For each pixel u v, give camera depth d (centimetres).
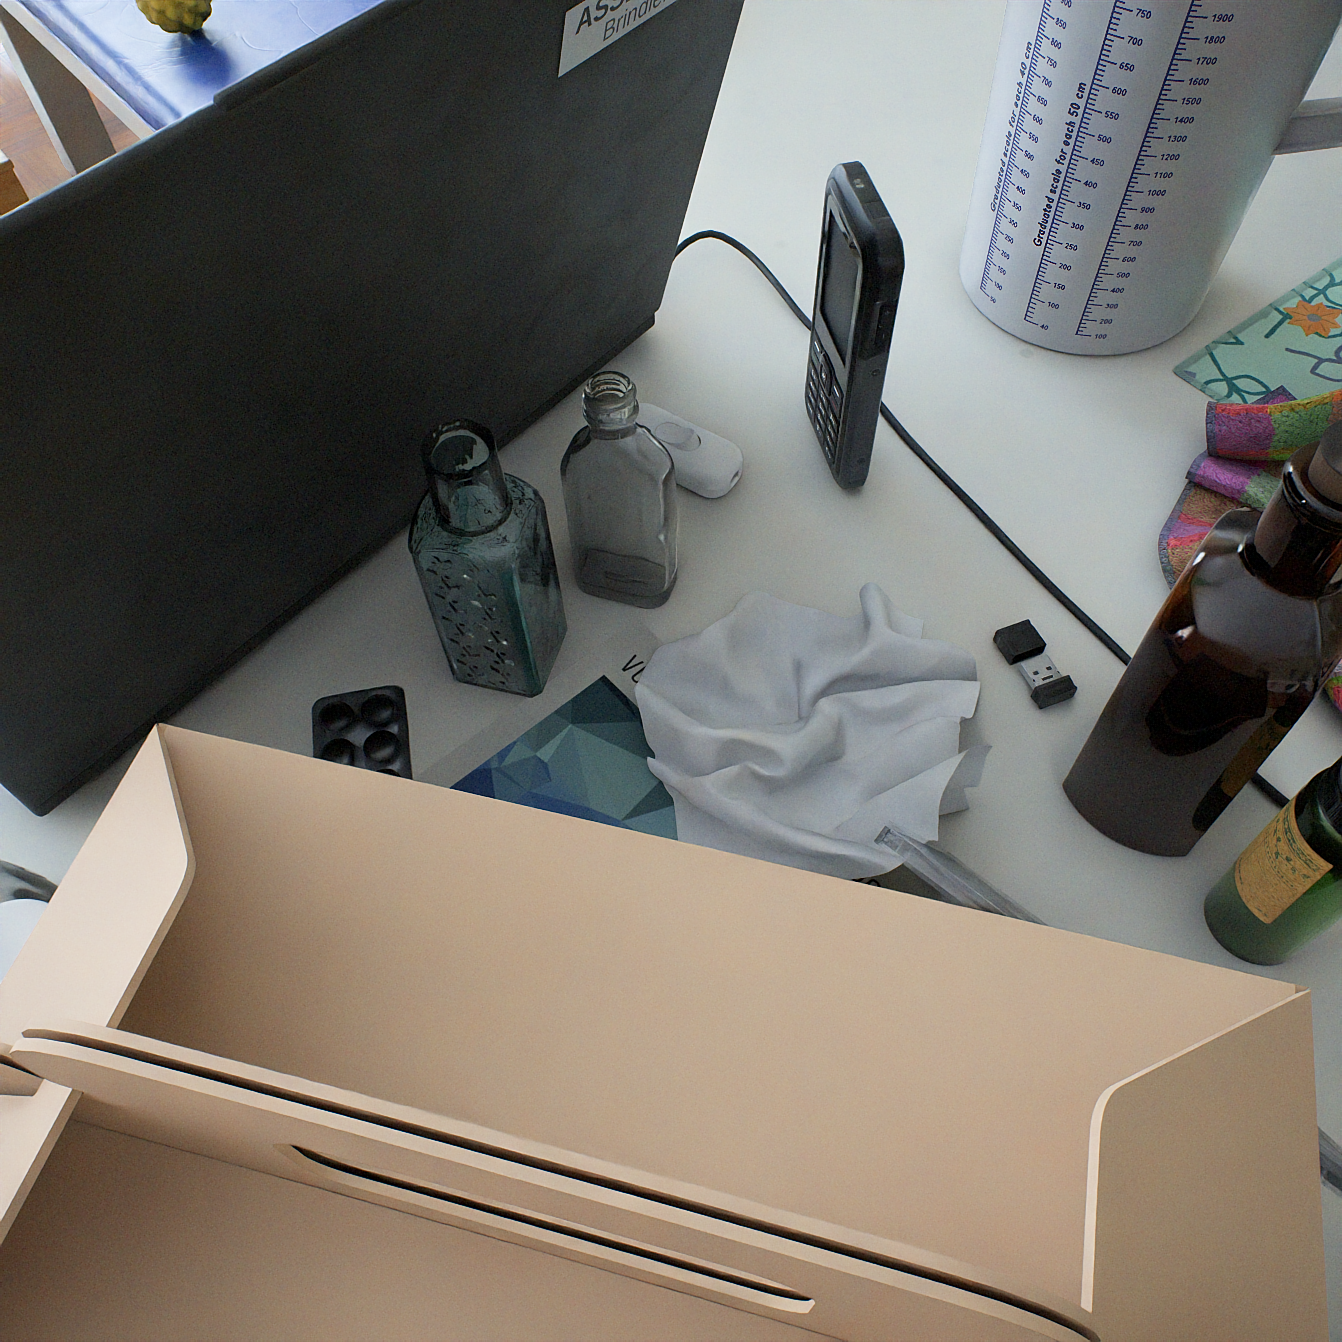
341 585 50.1
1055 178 50.6
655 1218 13.5
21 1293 19.5
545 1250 19.3
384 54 29.2
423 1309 19.2
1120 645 47.8
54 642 35.8
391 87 30.2
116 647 38.9
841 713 44.9
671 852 23.7
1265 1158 19.3
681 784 42.4
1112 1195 16.4
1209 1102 18.7
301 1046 21.6
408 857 23.7
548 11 33.3
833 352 48.5
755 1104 20.9
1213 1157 18.3
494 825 24.1
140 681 41.8
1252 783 44.3
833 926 22.8
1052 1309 13.2
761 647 47.5
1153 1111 17.7
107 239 26.3
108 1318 19.3
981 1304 12.9
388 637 48.6
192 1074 15.2
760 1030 21.6
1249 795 44.0
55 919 22.4
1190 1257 17.2
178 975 22.4
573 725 46.1
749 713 46.2
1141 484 52.6
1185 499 51.5
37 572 32.7
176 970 22.4
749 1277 17.9
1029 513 51.8
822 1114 20.8
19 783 40.2
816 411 52.5
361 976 22.3
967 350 57.6
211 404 33.6
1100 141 48.2
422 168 33.7
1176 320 56.4
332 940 22.7
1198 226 51.2
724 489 52.0
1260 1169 19.1
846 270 45.3
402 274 36.7
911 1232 19.7
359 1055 21.5
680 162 47.1
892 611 47.7
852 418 48.3
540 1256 19.6
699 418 55.4
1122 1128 17.0
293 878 23.5
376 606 49.5
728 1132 20.6
